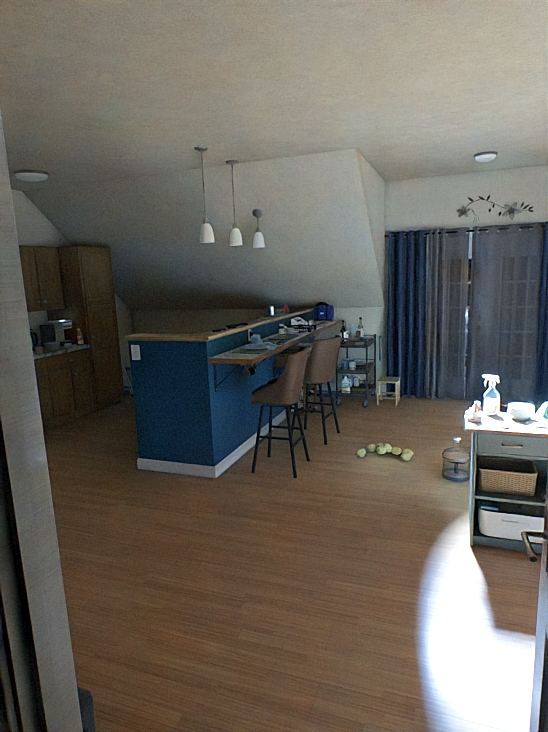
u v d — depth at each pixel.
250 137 4.029
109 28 2.196
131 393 7.251
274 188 5.139
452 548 3.030
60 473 4.464
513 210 5.792
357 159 4.637
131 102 3.125
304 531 3.298
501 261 6.069
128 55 2.468
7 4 1.976
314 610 2.523
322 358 4.800
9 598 0.669
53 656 0.747
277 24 2.219
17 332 0.668
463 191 5.988
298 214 5.398
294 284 6.531
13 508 0.658
